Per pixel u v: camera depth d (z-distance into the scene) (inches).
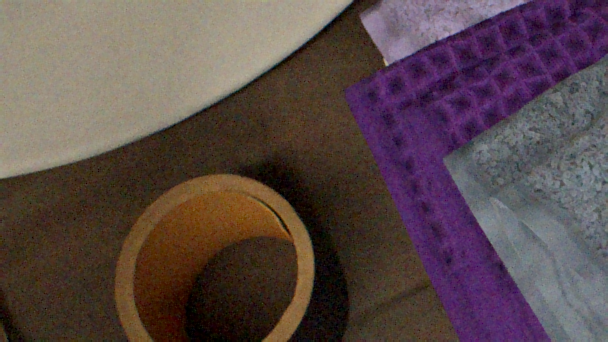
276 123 18.79
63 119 18.38
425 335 18.00
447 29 17.21
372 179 18.55
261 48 18.48
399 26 17.81
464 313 17.27
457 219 16.99
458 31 17.22
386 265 18.26
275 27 18.56
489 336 17.17
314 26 18.56
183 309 18.07
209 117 18.85
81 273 18.40
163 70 18.48
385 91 17.09
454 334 17.99
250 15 18.60
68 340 18.19
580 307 15.94
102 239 18.50
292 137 18.73
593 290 15.94
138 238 16.40
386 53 17.68
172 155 18.74
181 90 18.39
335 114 18.79
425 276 18.22
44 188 18.70
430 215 17.28
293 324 16.08
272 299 18.21
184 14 18.60
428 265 17.38
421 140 17.03
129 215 18.56
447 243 17.24
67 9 18.72
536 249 16.05
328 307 17.01
